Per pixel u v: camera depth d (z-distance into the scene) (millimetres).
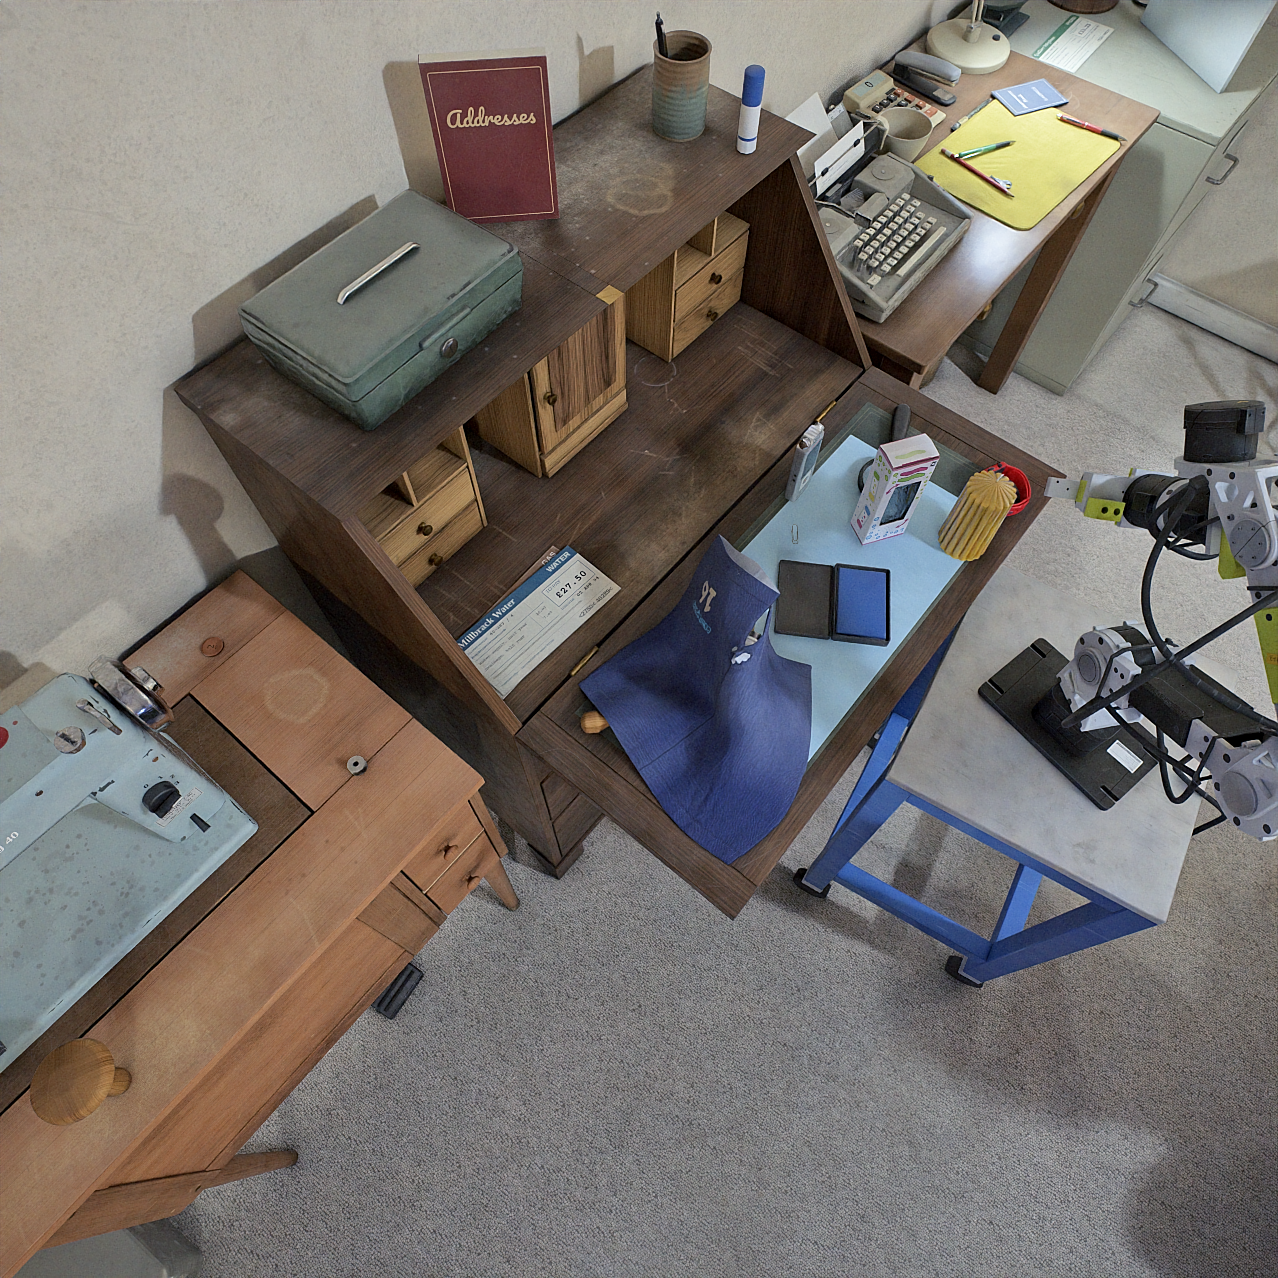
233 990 892
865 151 1481
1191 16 1764
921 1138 1493
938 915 1469
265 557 1192
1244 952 1642
